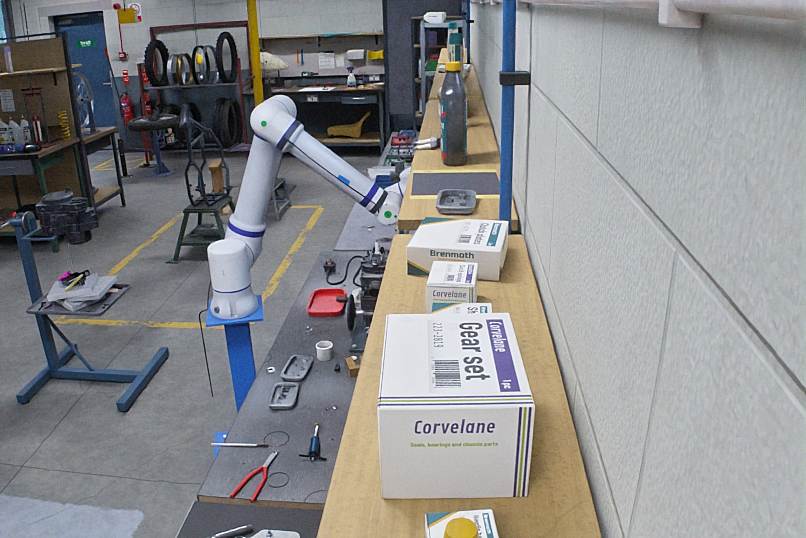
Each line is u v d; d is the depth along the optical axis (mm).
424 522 501
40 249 5657
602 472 517
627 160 455
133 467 2889
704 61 303
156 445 3045
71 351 3822
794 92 216
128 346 3965
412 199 1314
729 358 276
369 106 8927
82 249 5622
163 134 7831
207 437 3107
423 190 1371
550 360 724
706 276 306
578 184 642
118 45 8868
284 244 5588
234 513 1397
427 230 1003
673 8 297
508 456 507
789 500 214
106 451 2995
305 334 2173
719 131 288
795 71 215
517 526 493
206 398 3425
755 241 252
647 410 399
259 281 4865
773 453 230
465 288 803
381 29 8421
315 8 8500
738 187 268
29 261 3330
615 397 483
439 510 513
